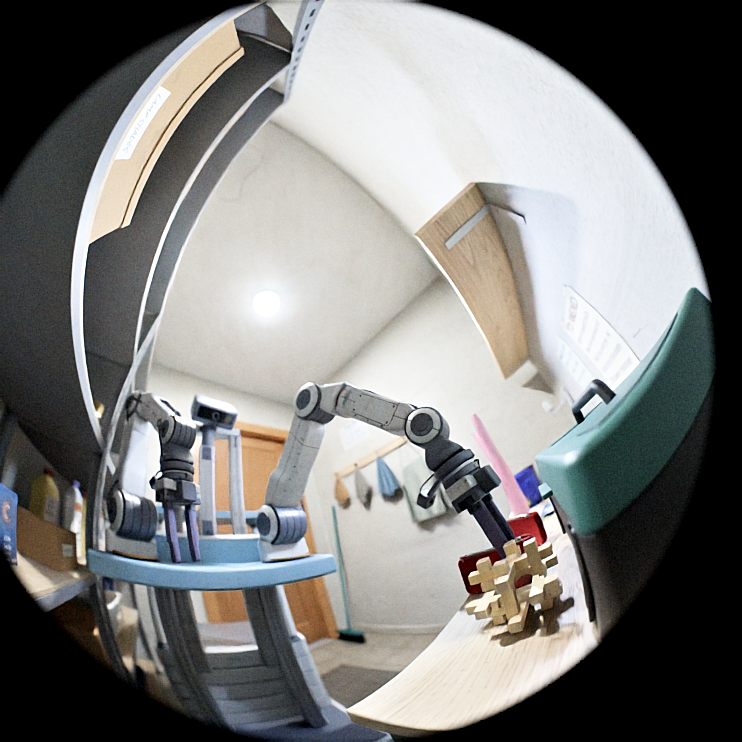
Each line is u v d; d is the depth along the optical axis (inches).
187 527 10.87
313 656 25.86
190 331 61.86
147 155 5.75
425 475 50.07
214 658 7.51
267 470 75.82
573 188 4.23
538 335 25.46
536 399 37.05
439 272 63.74
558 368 24.44
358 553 56.06
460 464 10.41
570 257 8.74
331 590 51.61
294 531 17.32
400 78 5.06
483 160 8.71
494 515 8.72
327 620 41.32
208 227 41.85
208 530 17.00
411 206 30.87
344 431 79.23
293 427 21.14
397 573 44.56
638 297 3.90
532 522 8.63
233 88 6.03
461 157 10.25
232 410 26.99
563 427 30.32
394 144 15.05
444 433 12.49
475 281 19.85
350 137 19.11
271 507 18.16
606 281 6.32
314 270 58.87
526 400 38.89
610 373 10.25
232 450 27.08
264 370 83.17
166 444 13.21
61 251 3.34
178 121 5.27
